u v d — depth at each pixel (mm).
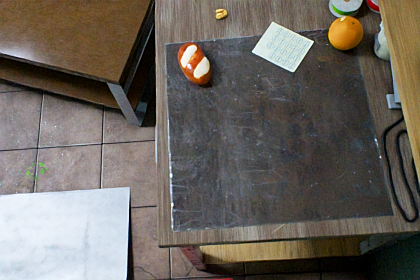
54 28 1813
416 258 1323
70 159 2081
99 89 2017
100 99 1999
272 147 1152
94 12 1828
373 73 1209
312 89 1204
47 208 1995
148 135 2099
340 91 1196
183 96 1222
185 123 1193
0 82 2256
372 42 1244
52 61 1757
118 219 1949
